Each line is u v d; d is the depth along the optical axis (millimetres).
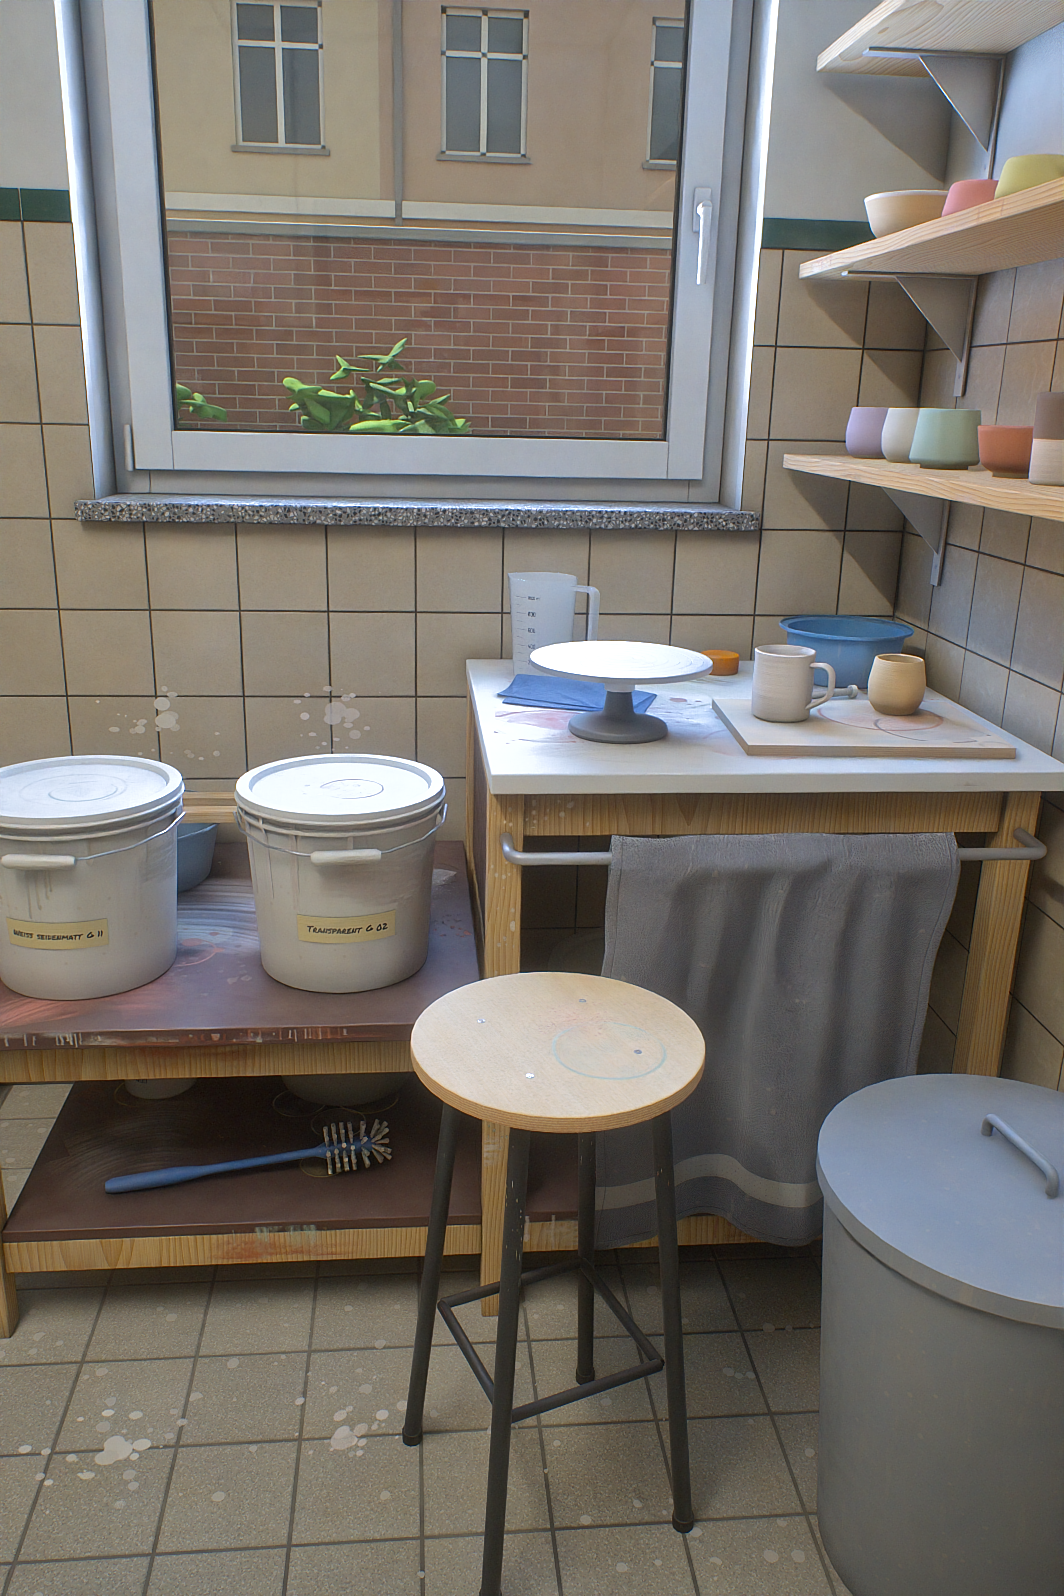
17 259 1943
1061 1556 1257
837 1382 1351
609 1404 1659
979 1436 1210
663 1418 1639
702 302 2177
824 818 1627
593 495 2284
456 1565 1425
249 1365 1709
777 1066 1595
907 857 1540
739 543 2186
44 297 1963
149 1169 1850
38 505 2059
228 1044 1602
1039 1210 1234
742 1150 1652
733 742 1691
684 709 1865
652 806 1599
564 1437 1604
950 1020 2028
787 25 1941
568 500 2284
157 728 2190
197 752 2213
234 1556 1429
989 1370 1179
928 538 2039
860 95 1981
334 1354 1733
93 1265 1735
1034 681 1751
